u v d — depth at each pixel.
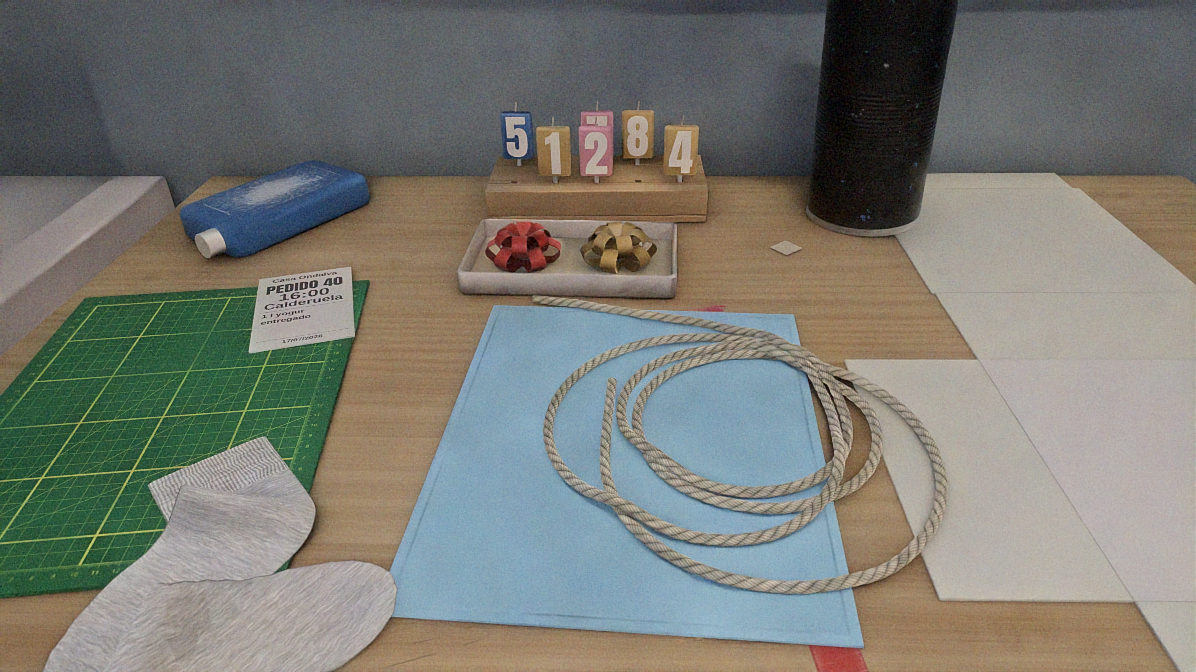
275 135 0.844
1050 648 0.361
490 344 0.573
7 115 0.845
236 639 0.369
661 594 0.387
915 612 0.379
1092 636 0.366
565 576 0.397
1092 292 0.618
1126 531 0.415
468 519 0.431
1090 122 0.798
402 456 0.478
